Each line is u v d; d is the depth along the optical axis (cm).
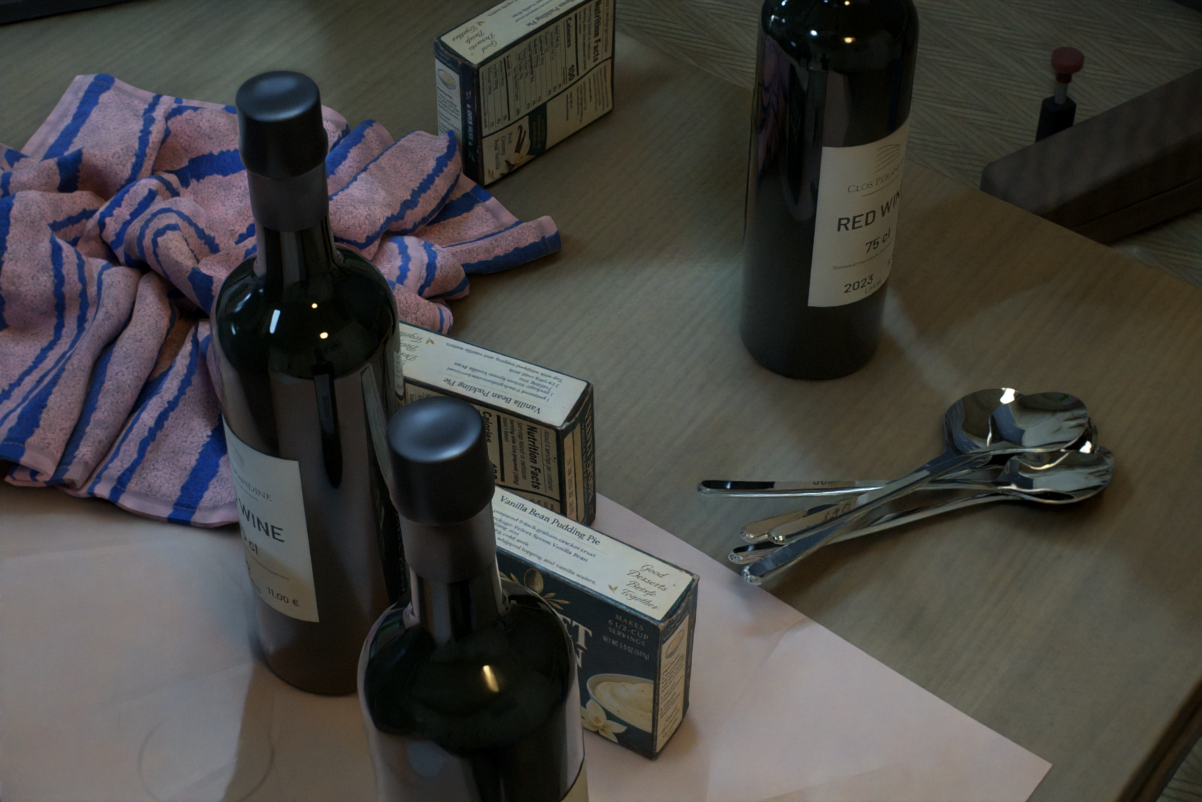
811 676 98.2
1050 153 225.4
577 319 115.4
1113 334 114.5
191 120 119.2
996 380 112.0
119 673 98.4
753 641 99.6
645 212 121.7
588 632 91.4
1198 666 98.7
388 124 127.5
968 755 95.1
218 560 103.2
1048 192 221.3
